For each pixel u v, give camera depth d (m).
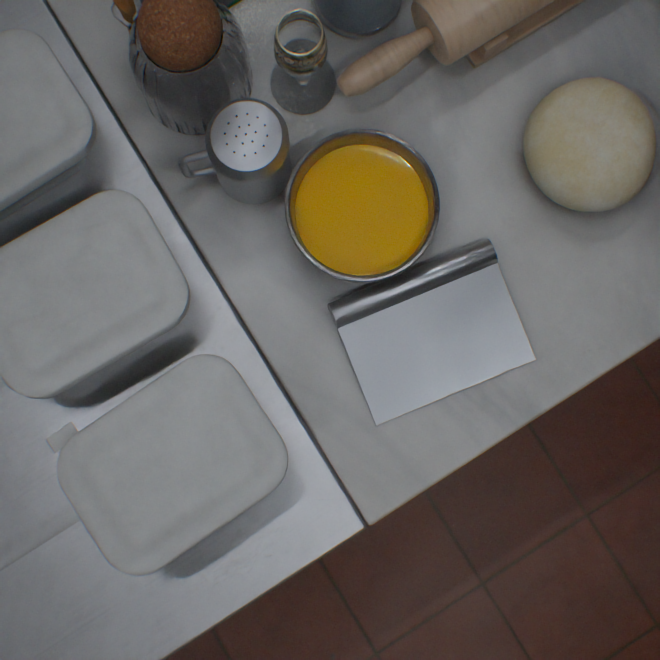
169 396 0.896
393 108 1.025
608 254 1.006
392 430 0.983
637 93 1.027
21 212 1.011
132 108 1.025
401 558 1.831
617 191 0.965
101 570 0.966
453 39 0.964
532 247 1.007
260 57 1.032
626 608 1.820
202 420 0.896
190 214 1.011
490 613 1.819
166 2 0.878
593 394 1.869
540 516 1.841
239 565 0.967
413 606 1.821
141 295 0.911
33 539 0.970
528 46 1.033
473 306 0.991
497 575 1.828
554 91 0.982
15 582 0.965
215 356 0.901
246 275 1.003
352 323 0.986
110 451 0.893
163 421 0.896
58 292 0.911
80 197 1.013
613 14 1.038
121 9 0.939
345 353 0.993
